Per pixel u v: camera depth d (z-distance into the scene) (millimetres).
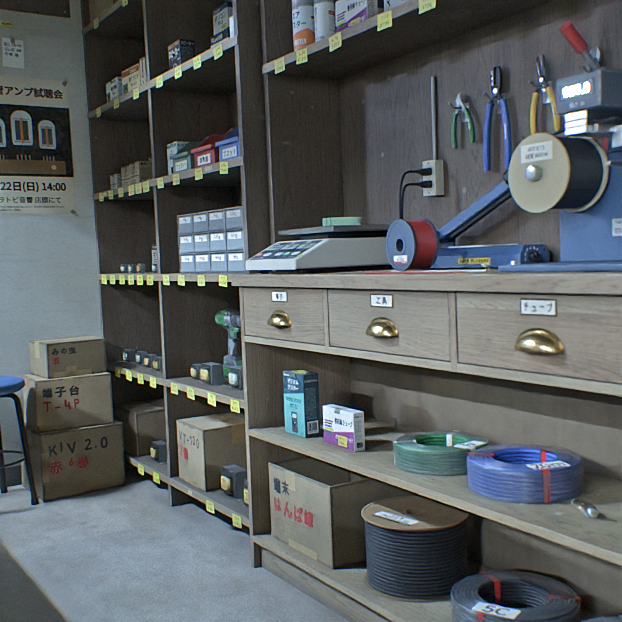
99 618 2031
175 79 2703
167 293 2873
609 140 1472
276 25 2293
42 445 3032
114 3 3103
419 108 2114
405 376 2229
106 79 3397
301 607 2038
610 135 1443
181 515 2799
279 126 2306
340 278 1820
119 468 3190
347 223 2162
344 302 1851
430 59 2069
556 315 1345
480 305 1490
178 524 2706
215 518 2751
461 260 1852
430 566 1827
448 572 1841
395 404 2274
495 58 1886
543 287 1337
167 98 2857
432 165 2043
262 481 2307
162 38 2843
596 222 1504
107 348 3425
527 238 1837
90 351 3166
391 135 2216
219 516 2770
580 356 1311
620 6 1611
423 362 1632
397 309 1692
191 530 2641
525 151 1489
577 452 1759
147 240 3501
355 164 2361
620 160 1455
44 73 3299
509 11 1801
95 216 3396
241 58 2288
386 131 2233
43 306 3316
